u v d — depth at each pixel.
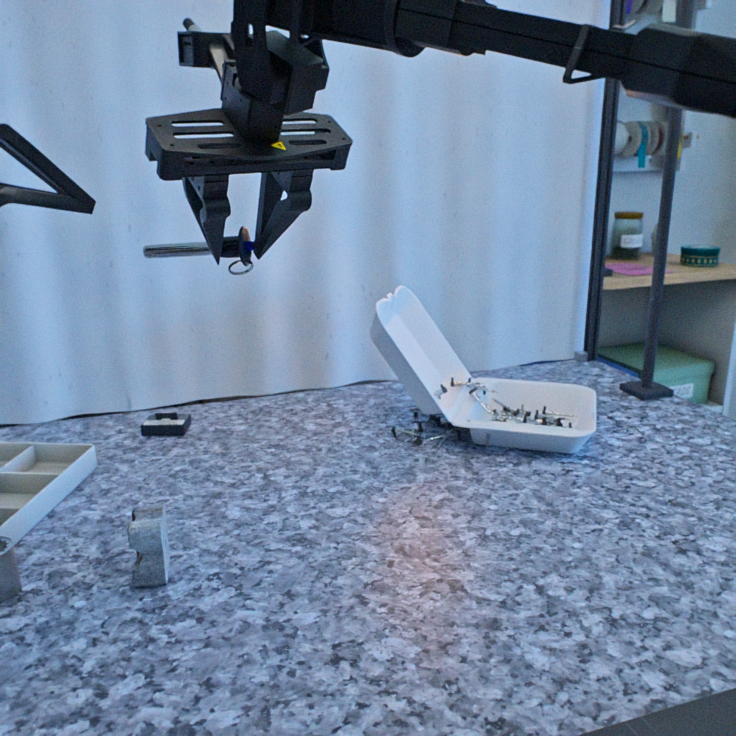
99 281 1.070
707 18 1.986
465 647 0.590
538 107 1.221
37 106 0.987
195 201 0.557
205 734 0.505
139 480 0.895
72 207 0.493
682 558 0.712
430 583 0.677
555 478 0.886
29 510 0.773
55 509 0.825
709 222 2.179
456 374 1.124
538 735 0.501
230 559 0.720
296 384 1.222
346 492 0.857
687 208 2.138
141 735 0.505
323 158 0.556
